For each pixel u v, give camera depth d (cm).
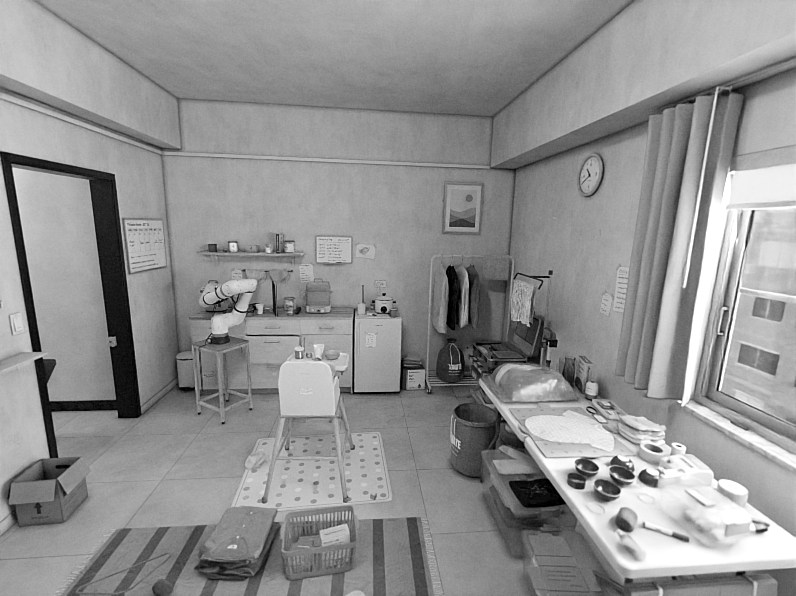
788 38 128.1
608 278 262.1
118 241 316.4
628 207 243.0
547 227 348.9
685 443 199.2
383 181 410.8
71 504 231.4
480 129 410.5
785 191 154.7
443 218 423.4
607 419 212.6
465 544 217.0
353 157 403.1
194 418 346.8
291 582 190.9
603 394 266.6
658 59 180.9
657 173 195.1
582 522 140.8
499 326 456.0
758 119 163.8
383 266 428.4
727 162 171.8
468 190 420.4
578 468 161.6
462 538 221.1
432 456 299.0
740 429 173.5
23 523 221.4
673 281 186.6
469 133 410.1
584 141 282.9
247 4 210.0
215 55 275.9
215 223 402.1
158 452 295.0
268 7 212.4
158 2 210.6
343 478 248.5
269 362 382.7
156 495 249.1
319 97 361.4
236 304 349.1
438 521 233.3
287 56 274.2
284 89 342.3
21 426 228.6
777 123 156.4
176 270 407.3
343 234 417.3
